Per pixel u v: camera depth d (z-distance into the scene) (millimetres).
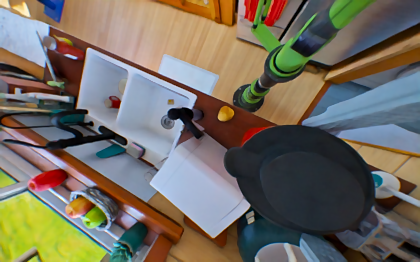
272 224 280
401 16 528
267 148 96
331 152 78
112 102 762
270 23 867
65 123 618
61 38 596
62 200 431
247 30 1086
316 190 65
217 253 393
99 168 503
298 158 69
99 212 356
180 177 275
